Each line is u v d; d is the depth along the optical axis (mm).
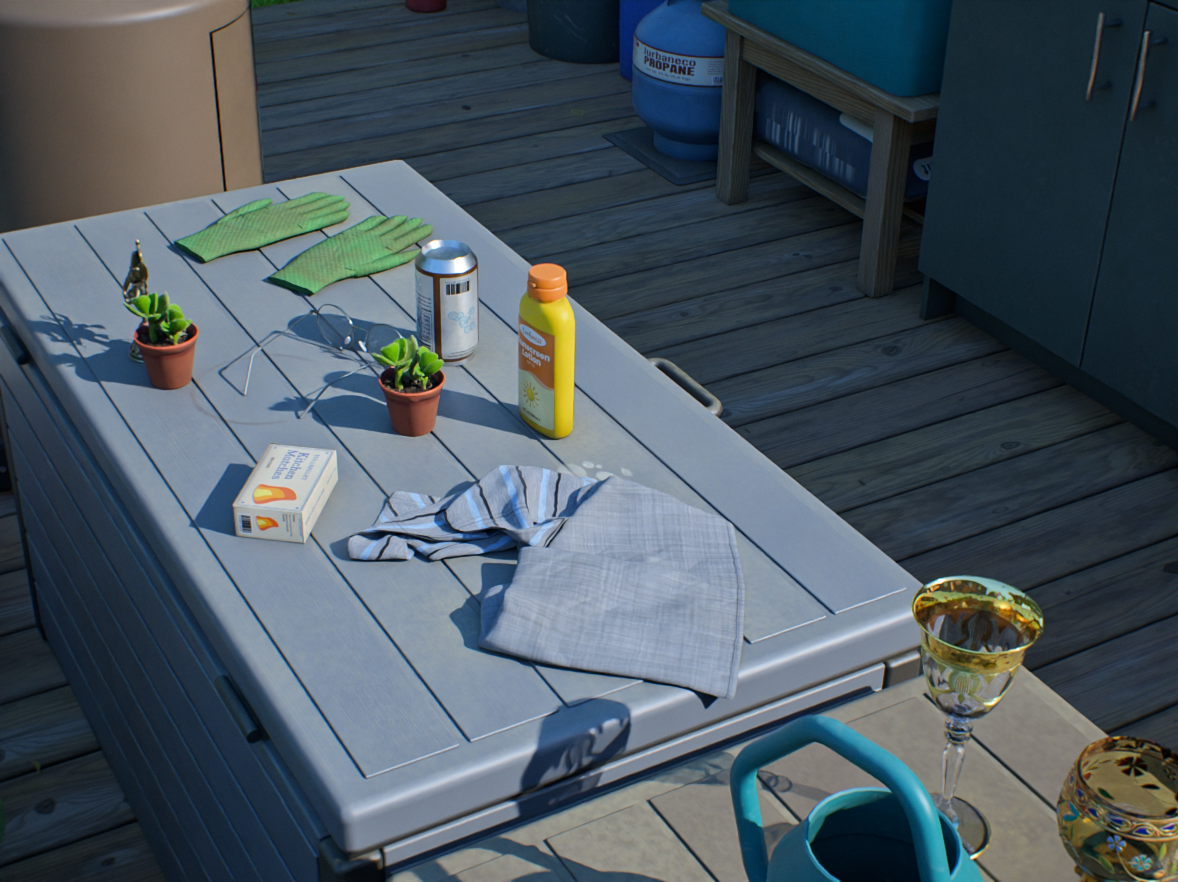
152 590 1663
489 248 2120
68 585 2087
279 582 1528
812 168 3540
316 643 1456
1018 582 2561
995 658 1155
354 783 1317
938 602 1216
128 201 2496
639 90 3835
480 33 4628
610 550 1566
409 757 1339
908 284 3401
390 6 4806
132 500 1662
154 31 2398
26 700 2284
